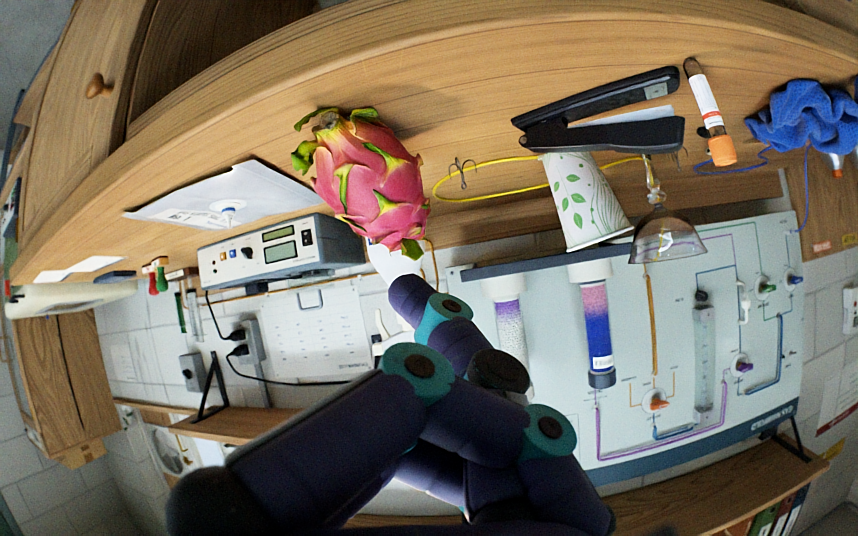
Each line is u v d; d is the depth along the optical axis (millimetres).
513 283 474
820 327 514
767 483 413
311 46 150
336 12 187
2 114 437
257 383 779
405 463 64
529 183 502
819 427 501
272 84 155
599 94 206
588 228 310
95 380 879
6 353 602
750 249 472
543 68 179
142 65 235
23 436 588
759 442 556
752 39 114
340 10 187
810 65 115
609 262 457
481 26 136
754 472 471
